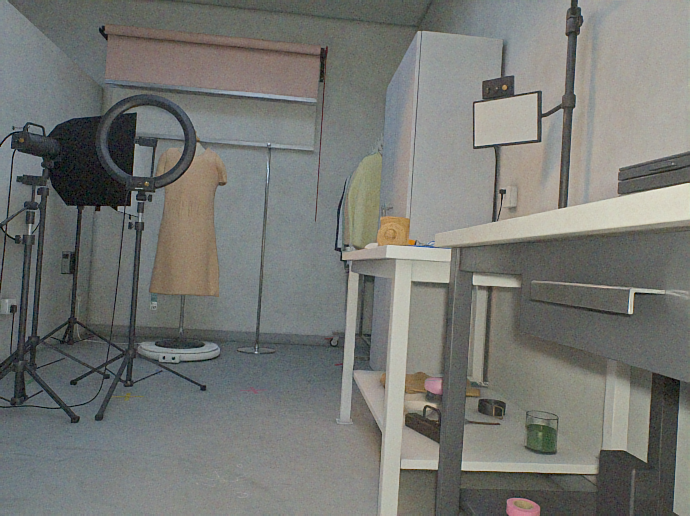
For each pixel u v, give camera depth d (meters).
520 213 2.155
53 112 3.372
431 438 1.391
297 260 4.307
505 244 0.873
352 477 1.663
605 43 1.619
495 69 2.414
